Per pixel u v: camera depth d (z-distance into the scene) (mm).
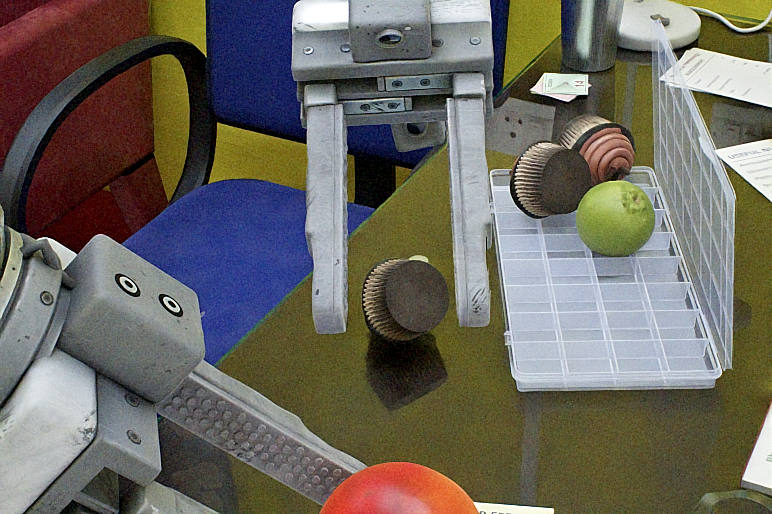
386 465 416
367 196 1836
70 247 2466
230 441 418
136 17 1940
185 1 2016
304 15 534
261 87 1720
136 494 336
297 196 1750
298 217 1694
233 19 1709
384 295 951
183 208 1735
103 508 333
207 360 1452
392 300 952
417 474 409
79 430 318
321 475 434
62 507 330
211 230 1672
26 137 1534
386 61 518
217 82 1757
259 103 1732
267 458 426
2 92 1731
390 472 410
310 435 432
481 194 491
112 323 333
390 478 406
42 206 1861
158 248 1647
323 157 505
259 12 1686
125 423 333
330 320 469
